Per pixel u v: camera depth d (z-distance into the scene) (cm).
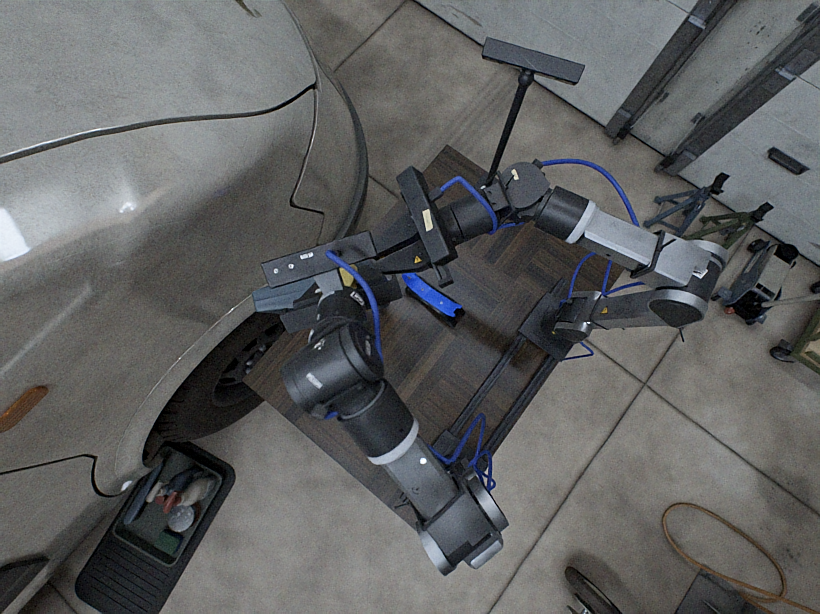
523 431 163.1
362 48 204.6
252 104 66.0
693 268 42.1
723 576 135.1
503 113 196.1
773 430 163.1
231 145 61.5
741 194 173.5
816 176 148.2
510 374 86.2
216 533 155.0
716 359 169.4
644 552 153.3
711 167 172.6
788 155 148.7
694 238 176.7
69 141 50.5
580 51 170.0
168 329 70.7
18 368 50.6
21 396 53.7
